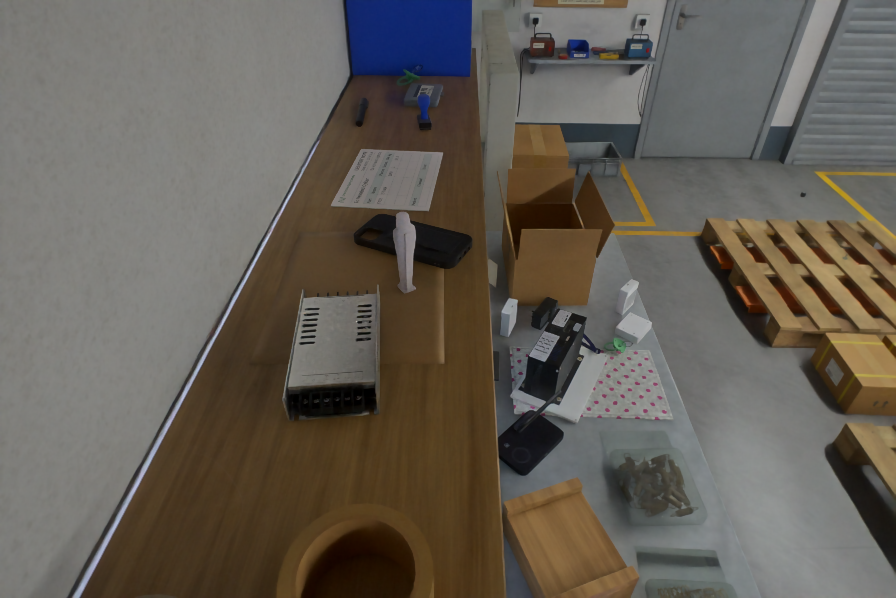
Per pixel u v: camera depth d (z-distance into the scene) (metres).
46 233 0.368
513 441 1.210
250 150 0.722
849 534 1.906
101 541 0.431
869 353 2.373
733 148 4.290
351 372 0.522
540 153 2.168
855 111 4.021
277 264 0.714
